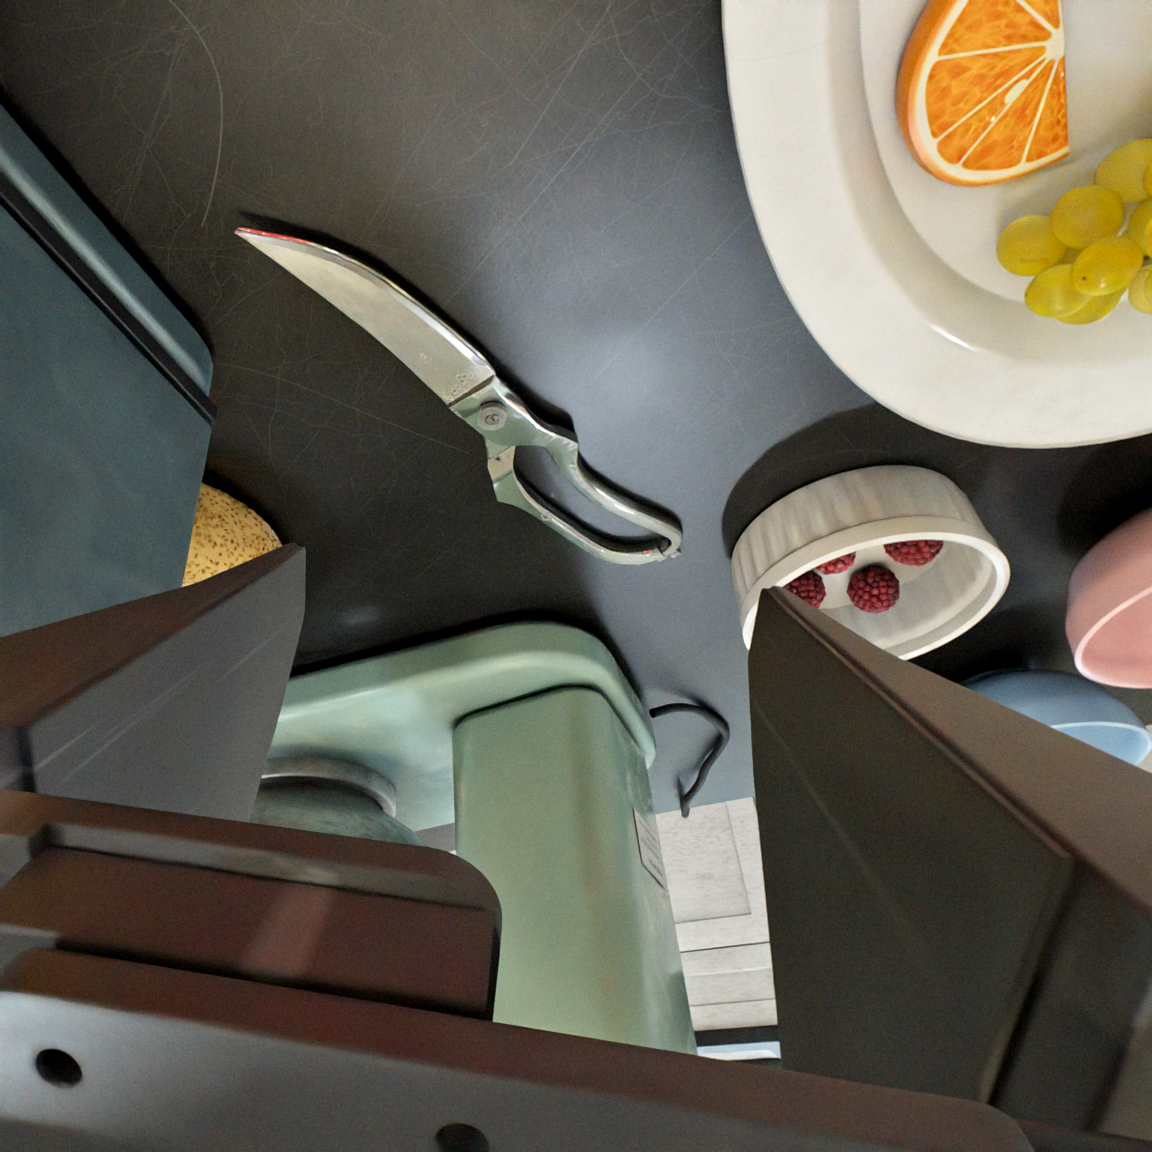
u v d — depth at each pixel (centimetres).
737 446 35.4
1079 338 29.2
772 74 21.6
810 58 21.4
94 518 22.9
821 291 26.7
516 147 25.3
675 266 28.5
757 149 23.0
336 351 31.4
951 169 24.3
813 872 9.4
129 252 28.1
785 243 25.3
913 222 26.5
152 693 8.6
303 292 29.4
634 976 36.6
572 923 38.2
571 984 36.9
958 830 6.8
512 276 28.8
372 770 54.3
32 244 23.6
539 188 26.3
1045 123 23.4
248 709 11.3
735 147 25.3
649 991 36.7
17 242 23.1
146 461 25.6
